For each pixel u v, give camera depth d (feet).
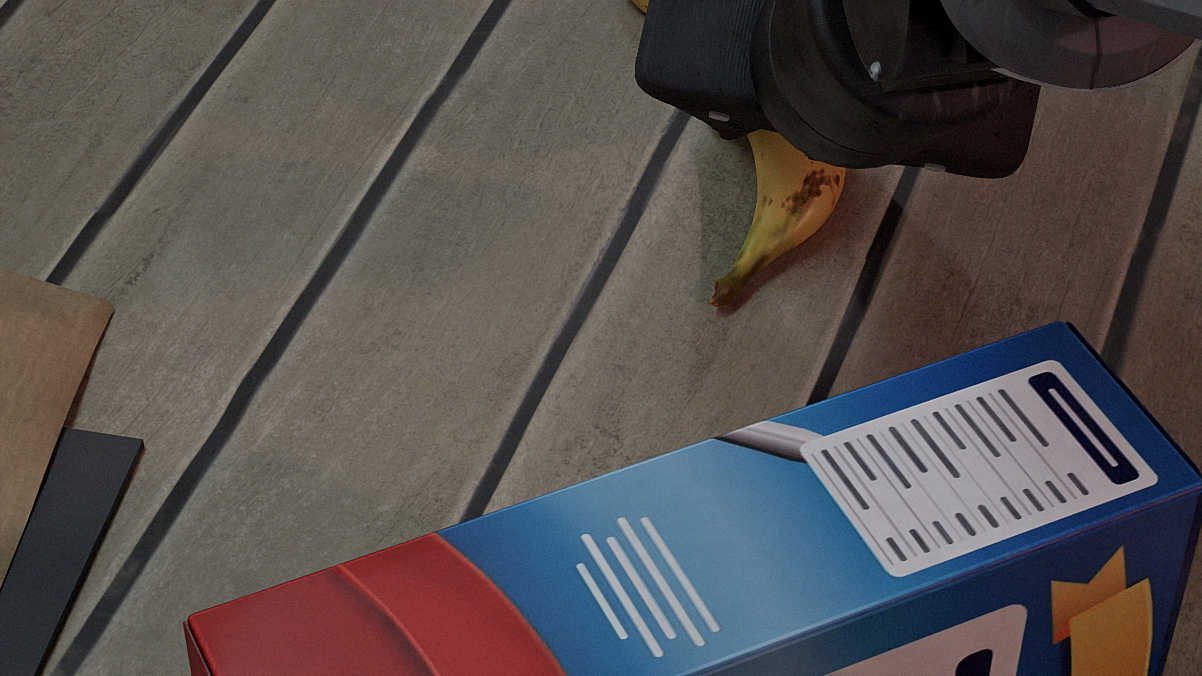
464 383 2.632
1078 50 1.526
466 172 2.877
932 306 2.721
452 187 2.858
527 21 3.083
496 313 2.709
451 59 3.028
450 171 2.878
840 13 1.867
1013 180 2.872
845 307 2.719
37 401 2.561
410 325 2.695
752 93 2.137
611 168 2.884
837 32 1.866
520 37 3.060
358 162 2.889
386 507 2.506
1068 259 2.776
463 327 2.693
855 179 2.872
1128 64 1.544
